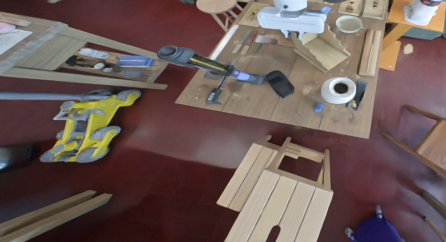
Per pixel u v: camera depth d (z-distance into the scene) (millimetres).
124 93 1238
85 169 1105
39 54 753
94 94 1185
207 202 1053
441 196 1121
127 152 1160
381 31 741
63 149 1015
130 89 1369
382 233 889
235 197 864
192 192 1073
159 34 1637
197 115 1296
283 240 553
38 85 1351
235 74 468
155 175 1106
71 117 1047
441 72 1576
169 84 1403
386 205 1086
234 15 1303
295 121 544
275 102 571
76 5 1764
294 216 583
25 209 1000
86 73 1416
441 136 1076
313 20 426
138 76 1227
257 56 653
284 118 547
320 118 552
